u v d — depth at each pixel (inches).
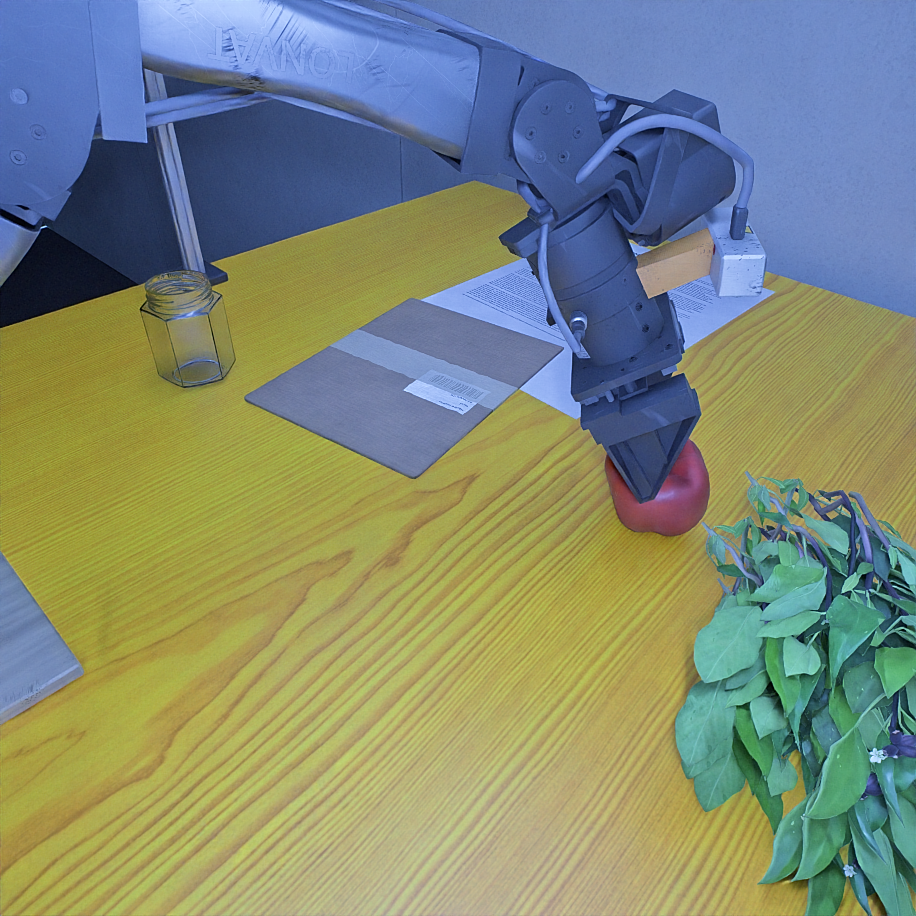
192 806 15.34
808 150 35.58
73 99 11.13
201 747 16.40
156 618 19.31
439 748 16.46
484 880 14.25
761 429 26.66
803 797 15.67
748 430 26.60
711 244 16.74
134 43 10.95
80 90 11.09
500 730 16.84
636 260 17.68
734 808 15.46
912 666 11.98
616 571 20.90
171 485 23.68
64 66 10.85
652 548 21.66
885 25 31.25
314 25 11.97
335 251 39.58
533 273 18.19
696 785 15.81
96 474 24.08
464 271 37.68
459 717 17.09
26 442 25.43
